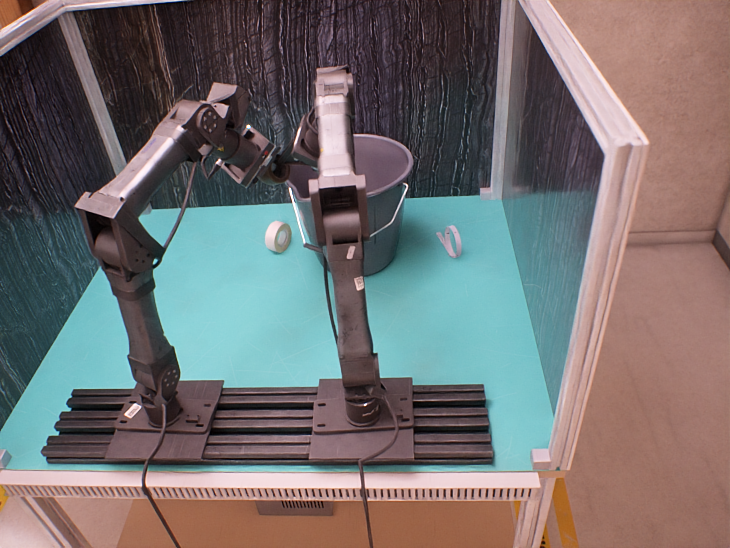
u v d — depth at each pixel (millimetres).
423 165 1721
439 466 1087
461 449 1064
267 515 1703
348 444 1085
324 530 1655
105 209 892
